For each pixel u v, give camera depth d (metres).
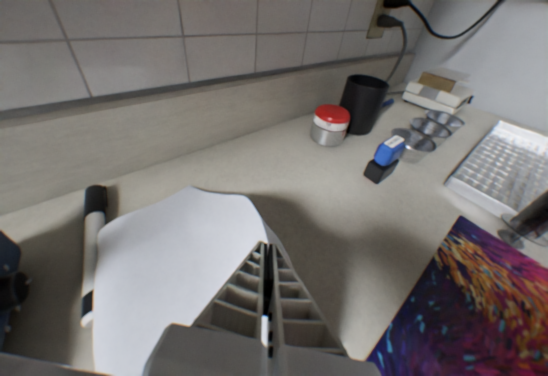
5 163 0.203
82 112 0.222
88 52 0.212
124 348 0.125
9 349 0.145
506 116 0.558
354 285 0.196
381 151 0.284
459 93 0.502
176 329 0.052
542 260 0.231
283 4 0.318
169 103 0.271
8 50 0.181
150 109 0.260
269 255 0.106
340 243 0.228
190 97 0.284
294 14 0.338
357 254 0.220
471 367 0.156
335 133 0.356
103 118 0.235
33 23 0.182
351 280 0.199
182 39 0.258
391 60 0.587
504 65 0.537
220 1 0.263
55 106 0.221
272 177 0.301
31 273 0.182
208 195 0.247
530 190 0.322
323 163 0.336
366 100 0.371
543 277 0.214
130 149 0.270
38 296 0.170
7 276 0.147
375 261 0.215
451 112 0.499
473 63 0.582
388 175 0.316
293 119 0.446
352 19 0.428
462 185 0.298
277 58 0.361
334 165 0.334
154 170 0.293
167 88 0.281
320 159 0.343
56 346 0.148
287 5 0.323
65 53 0.203
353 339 0.164
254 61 0.336
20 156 0.208
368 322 0.174
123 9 0.212
